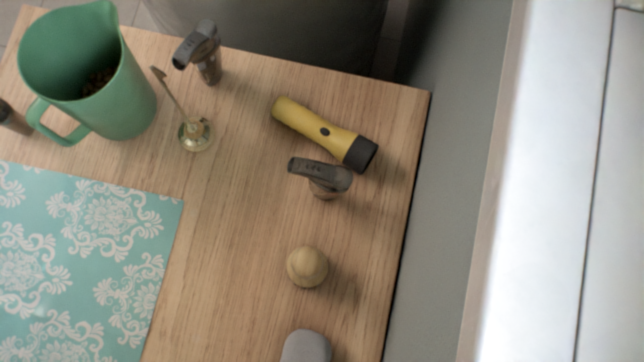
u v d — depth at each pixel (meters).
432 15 0.992
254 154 0.739
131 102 0.652
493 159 0.251
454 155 0.533
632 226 0.229
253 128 0.747
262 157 0.739
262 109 0.753
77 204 0.719
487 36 0.504
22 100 0.750
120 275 0.701
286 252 0.712
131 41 0.771
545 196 0.231
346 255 0.712
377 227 0.721
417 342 0.514
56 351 0.680
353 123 0.751
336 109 0.755
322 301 0.699
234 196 0.727
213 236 0.715
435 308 0.472
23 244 0.707
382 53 1.726
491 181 0.247
